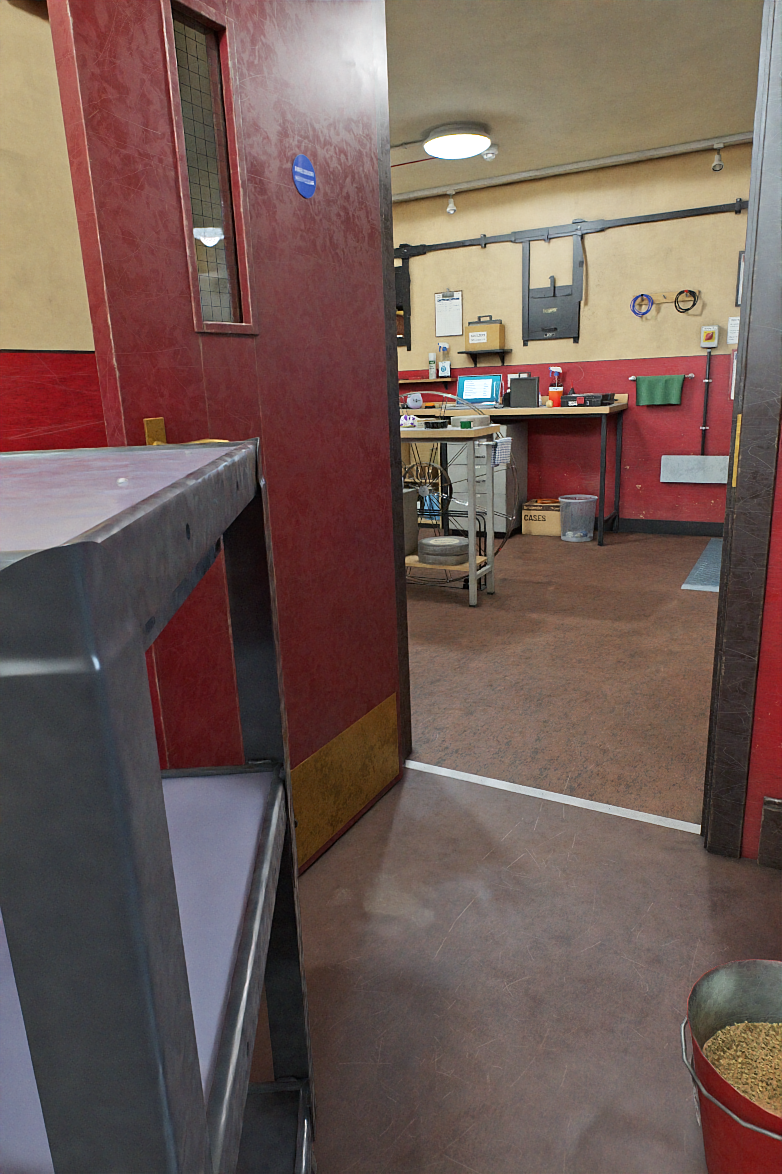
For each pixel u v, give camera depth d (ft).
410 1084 4.071
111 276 3.797
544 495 18.529
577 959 4.888
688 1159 3.622
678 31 9.777
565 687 9.132
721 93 12.064
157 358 4.104
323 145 5.196
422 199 18.140
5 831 0.958
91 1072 1.061
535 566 14.965
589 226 16.417
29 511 1.326
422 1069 4.157
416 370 19.320
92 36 3.576
